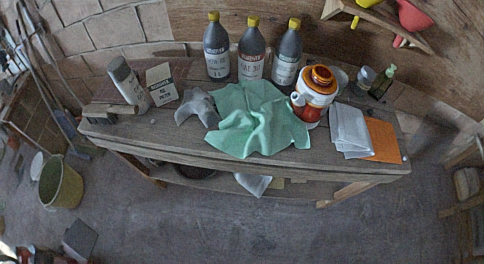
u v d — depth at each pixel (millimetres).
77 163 1214
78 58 717
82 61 743
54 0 358
